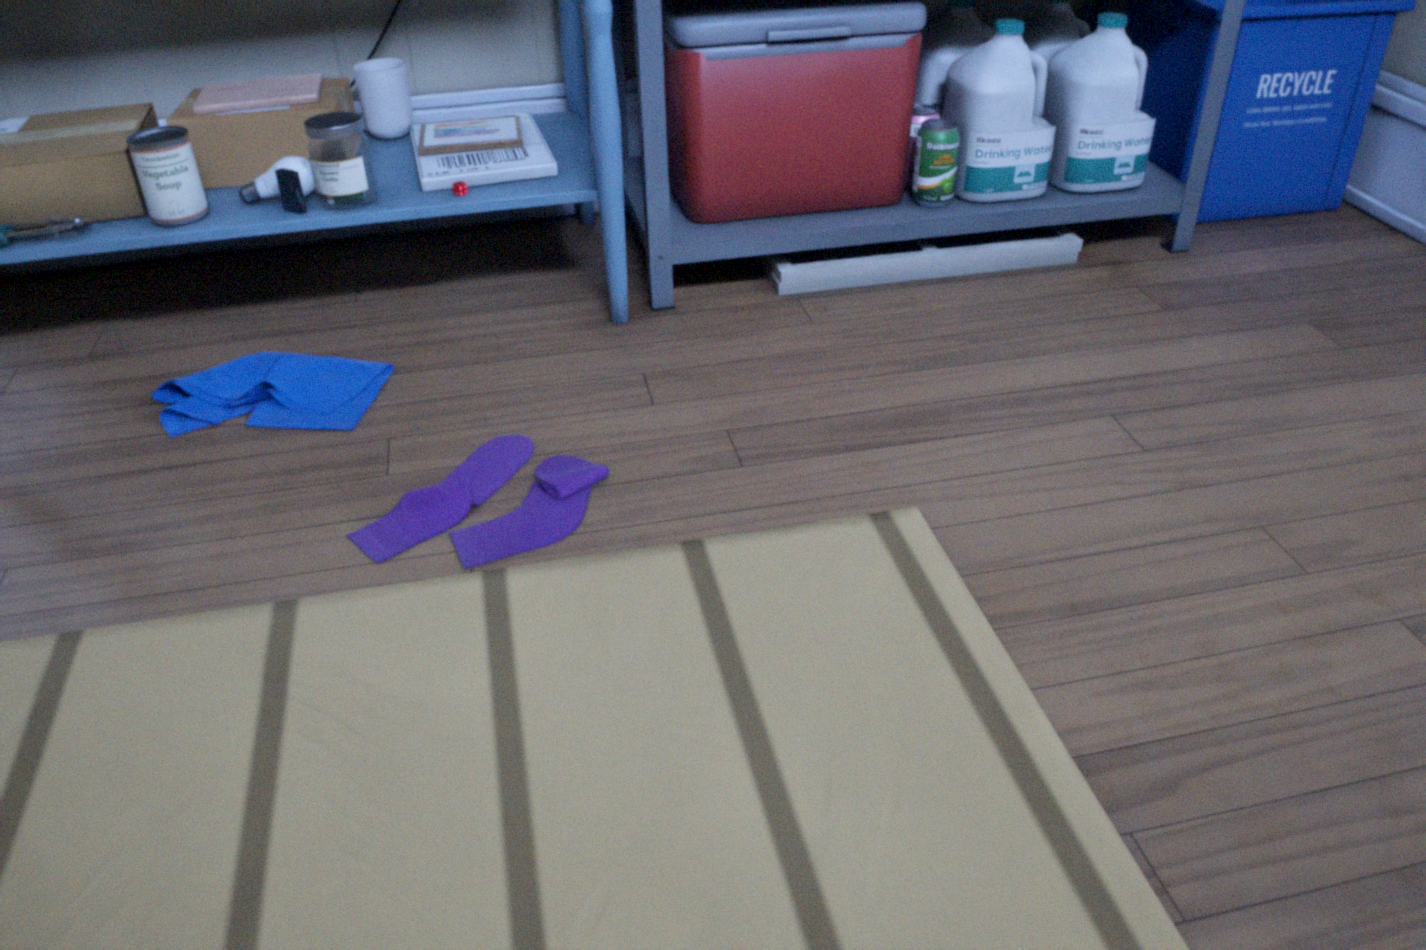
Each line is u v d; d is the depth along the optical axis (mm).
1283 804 905
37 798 926
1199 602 1111
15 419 1447
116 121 1537
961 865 860
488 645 1070
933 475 1302
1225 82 1653
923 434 1374
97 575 1178
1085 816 891
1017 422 1393
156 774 947
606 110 1447
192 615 1110
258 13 1704
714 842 883
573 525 1232
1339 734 965
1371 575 1139
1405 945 797
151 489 1308
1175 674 1030
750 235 1639
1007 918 821
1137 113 1708
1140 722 983
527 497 1277
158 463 1354
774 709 999
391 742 974
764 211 1681
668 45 1593
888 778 932
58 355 1591
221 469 1340
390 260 1838
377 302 1709
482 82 1835
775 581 1138
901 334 1590
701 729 981
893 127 1646
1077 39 1805
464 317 1660
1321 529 1204
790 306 1669
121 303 1729
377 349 1583
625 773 942
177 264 1847
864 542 1187
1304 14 1713
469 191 1533
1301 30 1739
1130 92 1668
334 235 1904
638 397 1459
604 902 840
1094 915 818
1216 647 1058
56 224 1422
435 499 1256
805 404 1437
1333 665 1034
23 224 1428
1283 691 1009
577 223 1951
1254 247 1822
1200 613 1098
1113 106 1675
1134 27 1925
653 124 1508
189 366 1555
